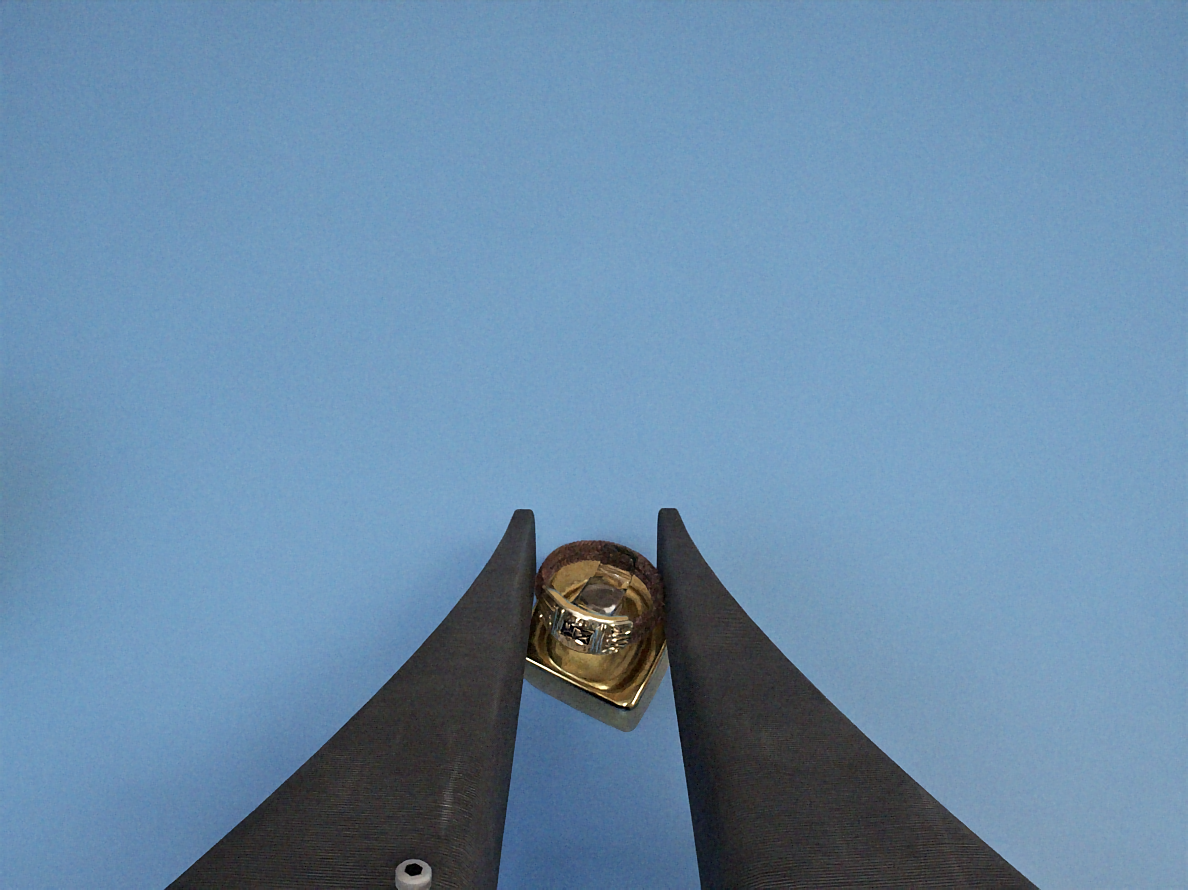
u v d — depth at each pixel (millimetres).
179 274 244
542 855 171
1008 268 231
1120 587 190
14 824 176
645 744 180
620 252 239
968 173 247
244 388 225
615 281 235
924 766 175
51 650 194
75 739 185
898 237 237
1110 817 167
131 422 222
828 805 87
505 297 234
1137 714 177
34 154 272
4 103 286
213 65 286
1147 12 281
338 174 258
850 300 228
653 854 170
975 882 75
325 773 92
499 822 101
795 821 85
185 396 225
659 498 205
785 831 83
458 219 247
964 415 212
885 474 205
